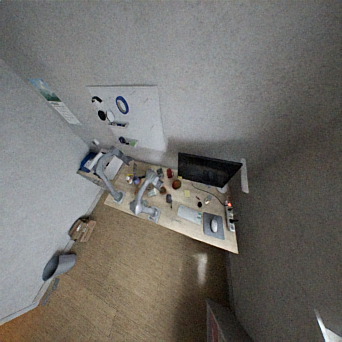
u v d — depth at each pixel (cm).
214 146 81.4
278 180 70.6
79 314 109.5
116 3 39.4
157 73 53.9
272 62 39.6
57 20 48.6
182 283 117.6
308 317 46.1
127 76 59.5
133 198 107.8
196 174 79.6
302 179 56.1
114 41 48.7
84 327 104.1
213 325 90.8
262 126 59.0
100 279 124.8
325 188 46.4
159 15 38.8
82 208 158.5
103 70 60.8
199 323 100.5
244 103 52.9
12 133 85.6
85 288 121.0
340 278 38.7
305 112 48.3
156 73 54.0
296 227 56.0
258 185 88.9
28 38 58.8
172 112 69.1
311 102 45.0
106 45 50.8
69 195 137.5
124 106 74.1
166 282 119.1
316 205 48.8
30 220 102.8
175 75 52.3
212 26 37.2
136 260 132.9
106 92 69.4
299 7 29.8
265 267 71.6
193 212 93.2
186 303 108.7
